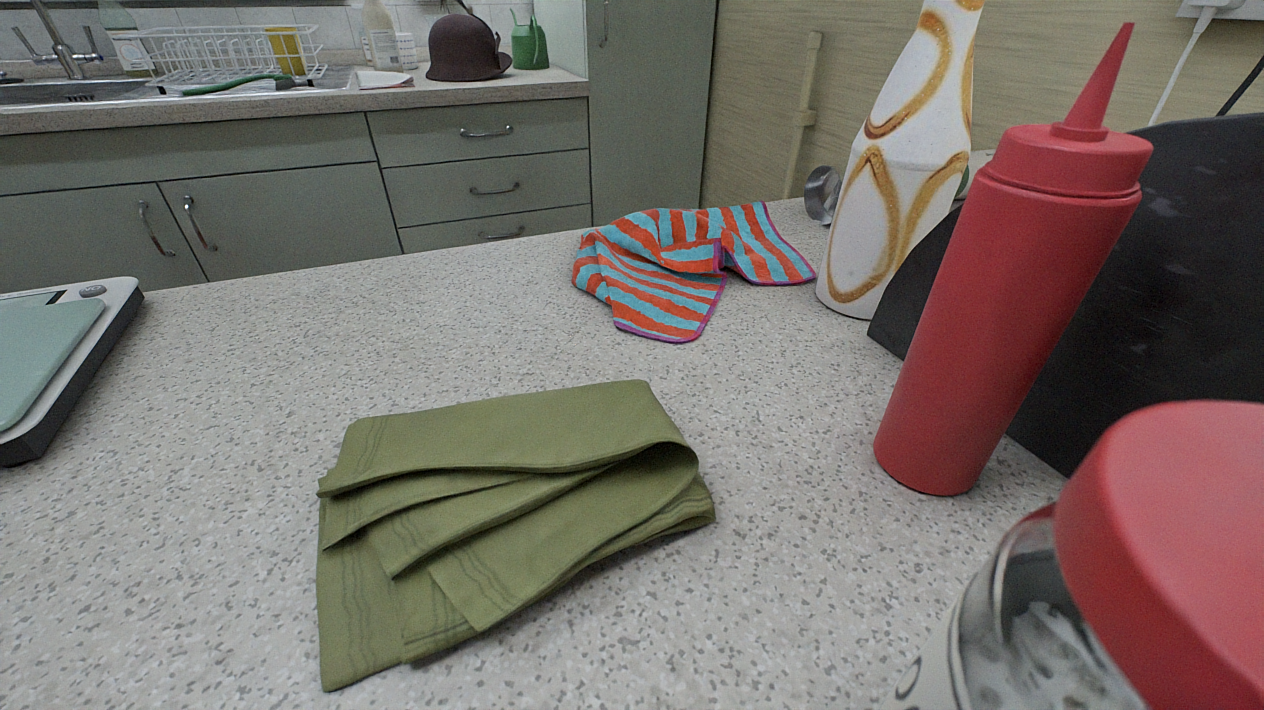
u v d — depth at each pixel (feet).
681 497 0.809
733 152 5.186
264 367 1.186
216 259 4.523
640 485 0.851
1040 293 0.653
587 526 0.775
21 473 0.929
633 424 0.890
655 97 5.135
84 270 4.224
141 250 4.289
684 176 5.728
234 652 0.680
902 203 1.163
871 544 0.812
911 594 0.745
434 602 0.707
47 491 0.896
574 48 4.965
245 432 1.014
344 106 4.199
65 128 3.677
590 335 1.296
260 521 0.846
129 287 1.341
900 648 0.684
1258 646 0.210
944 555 0.796
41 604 0.732
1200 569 0.238
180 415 1.054
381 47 4.660
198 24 5.053
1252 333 0.663
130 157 3.941
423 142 4.608
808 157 4.209
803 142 4.226
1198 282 0.700
